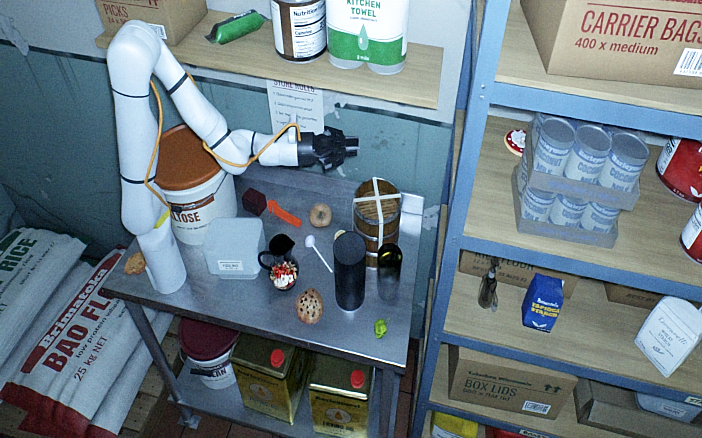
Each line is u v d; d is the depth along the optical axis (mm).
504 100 768
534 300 1135
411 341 2072
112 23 1141
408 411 1920
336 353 1210
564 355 1154
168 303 1266
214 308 1262
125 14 1119
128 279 1314
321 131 1482
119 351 1679
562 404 1333
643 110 724
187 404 1708
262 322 1239
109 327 1711
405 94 1047
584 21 696
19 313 1758
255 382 1544
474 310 1233
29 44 1553
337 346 1202
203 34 1203
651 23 688
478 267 1286
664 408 1349
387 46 1054
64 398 1542
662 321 1088
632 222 1011
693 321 1041
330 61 1125
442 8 1163
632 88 738
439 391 1441
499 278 1292
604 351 1167
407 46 1214
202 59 1116
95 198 1984
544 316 1154
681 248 961
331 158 1073
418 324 1983
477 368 1294
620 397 1452
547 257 954
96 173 1881
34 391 1555
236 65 1104
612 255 941
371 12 1015
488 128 1234
